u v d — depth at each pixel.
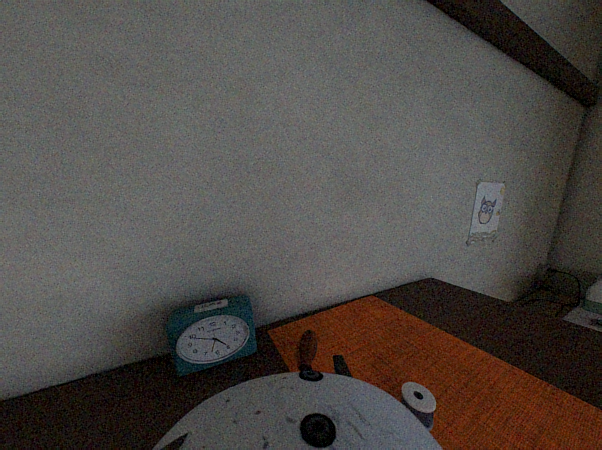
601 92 0.830
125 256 0.259
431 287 0.506
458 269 0.646
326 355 0.286
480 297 0.447
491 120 0.566
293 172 0.338
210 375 0.259
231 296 0.332
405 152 0.443
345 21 0.327
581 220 0.918
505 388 0.229
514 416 0.200
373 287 0.482
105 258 0.251
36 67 0.199
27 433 0.197
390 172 0.435
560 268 0.994
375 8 0.346
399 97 0.406
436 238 0.559
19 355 0.233
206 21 0.250
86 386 0.248
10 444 0.188
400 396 0.223
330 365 0.269
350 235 0.419
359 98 0.366
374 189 0.424
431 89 0.441
